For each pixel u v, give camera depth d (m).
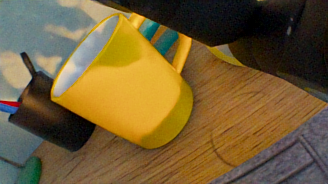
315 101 0.114
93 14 0.279
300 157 0.070
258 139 0.125
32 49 0.278
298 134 0.075
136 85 0.128
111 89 0.120
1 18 0.235
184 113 0.163
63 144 0.247
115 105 0.126
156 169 0.162
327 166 0.062
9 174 0.390
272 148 0.079
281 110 0.125
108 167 0.202
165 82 0.148
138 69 0.128
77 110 0.126
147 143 0.163
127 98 0.128
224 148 0.136
